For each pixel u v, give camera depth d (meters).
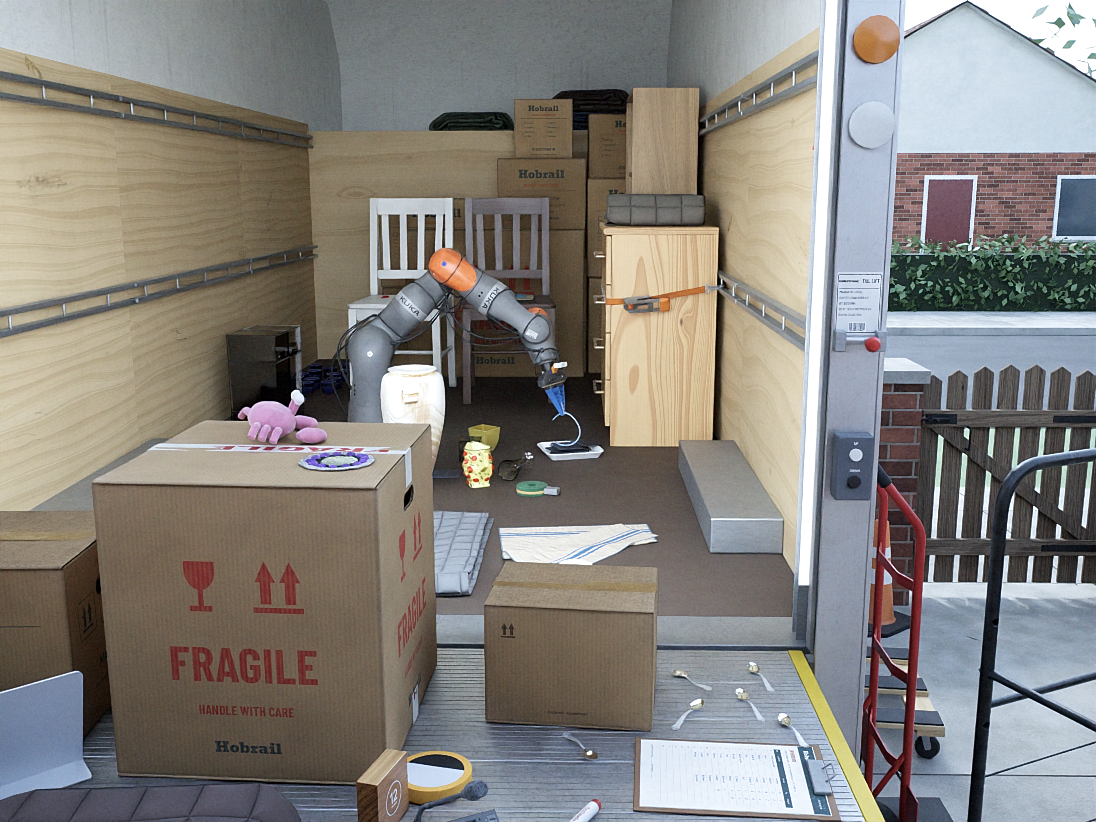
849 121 1.981
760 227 3.237
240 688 1.737
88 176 3.294
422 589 2.021
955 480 4.864
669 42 6.623
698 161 4.893
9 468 2.840
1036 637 4.495
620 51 6.741
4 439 2.815
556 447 3.917
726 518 2.856
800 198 2.660
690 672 2.171
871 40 1.947
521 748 1.876
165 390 3.917
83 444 3.266
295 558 1.684
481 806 1.697
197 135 4.240
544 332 3.873
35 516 2.102
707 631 2.369
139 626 1.729
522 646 1.928
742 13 3.628
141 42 3.702
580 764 1.823
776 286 2.975
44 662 1.854
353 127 6.930
